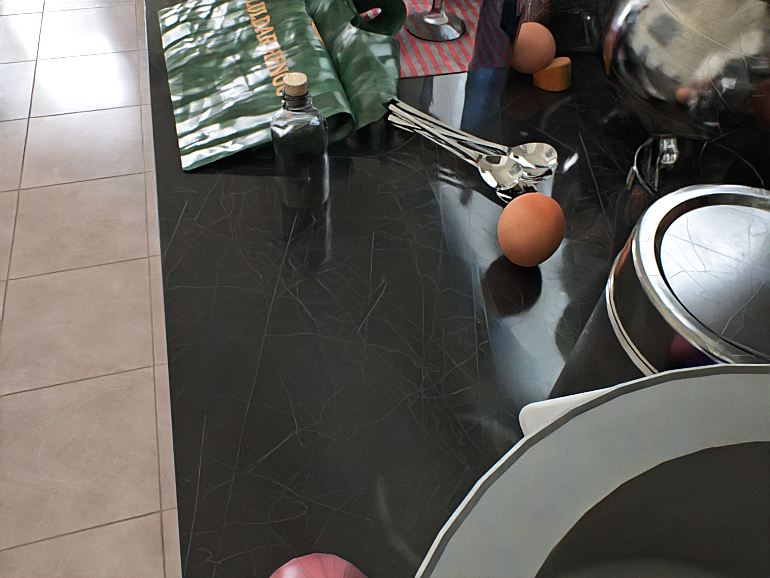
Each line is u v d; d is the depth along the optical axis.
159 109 0.531
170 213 0.453
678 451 0.159
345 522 0.319
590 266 0.439
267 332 0.391
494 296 0.418
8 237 1.462
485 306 0.412
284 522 0.318
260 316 0.398
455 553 0.139
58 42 1.998
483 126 0.536
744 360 0.217
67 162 1.637
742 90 0.408
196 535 0.312
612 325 0.266
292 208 0.462
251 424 0.351
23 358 1.258
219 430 0.348
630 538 0.221
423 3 0.667
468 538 0.141
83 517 1.067
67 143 1.686
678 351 0.231
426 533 0.317
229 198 0.466
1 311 1.329
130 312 1.342
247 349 0.382
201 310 0.399
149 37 0.602
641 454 0.158
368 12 0.650
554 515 0.147
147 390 1.225
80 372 1.244
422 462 0.341
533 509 0.147
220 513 0.319
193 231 0.443
